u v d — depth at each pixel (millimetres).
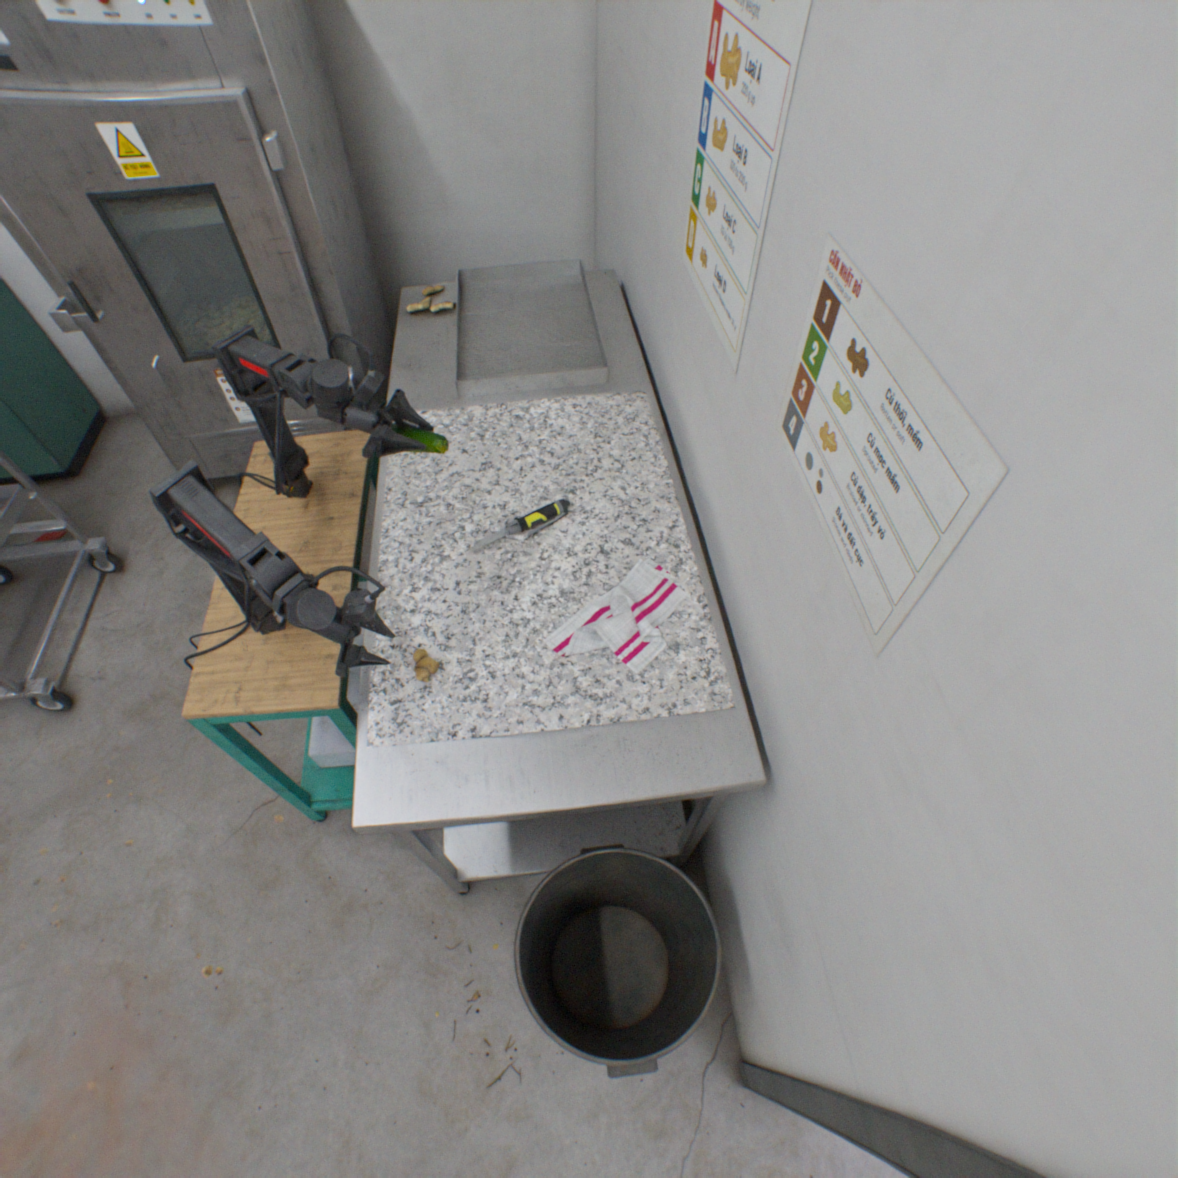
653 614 1236
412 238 2531
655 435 1552
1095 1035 436
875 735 732
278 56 1535
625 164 1801
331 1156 1374
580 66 2100
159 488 971
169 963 1607
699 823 1350
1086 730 419
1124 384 366
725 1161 1361
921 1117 679
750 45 838
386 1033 1518
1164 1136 402
